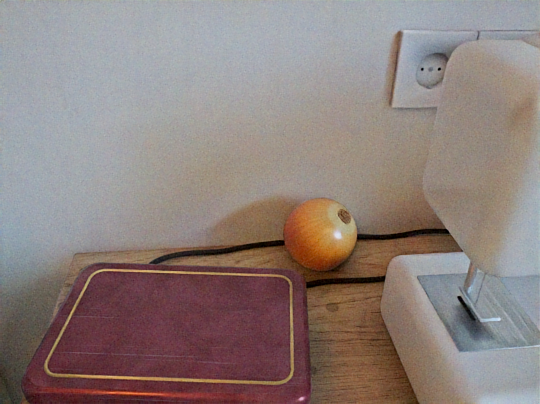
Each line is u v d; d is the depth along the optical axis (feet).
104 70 1.623
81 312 1.316
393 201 2.026
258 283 1.433
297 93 1.740
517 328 1.242
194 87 1.687
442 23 1.673
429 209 2.069
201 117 1.745
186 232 1.987
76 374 1.146
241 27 1.603
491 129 0.943
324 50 1.673
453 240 2.037
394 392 1.398
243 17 1.588
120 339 1.239
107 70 1.624
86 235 1.940
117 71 1.629
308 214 1.721
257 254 1.923
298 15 1.604
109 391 1.112
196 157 1.822
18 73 1.596
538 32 1.699
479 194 0.995
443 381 1.156
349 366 1.472
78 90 1.646
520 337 1.217
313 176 1.921
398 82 1.732
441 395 1.167
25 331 2.155
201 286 1.416
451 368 1.148
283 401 1.107
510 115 0.884
